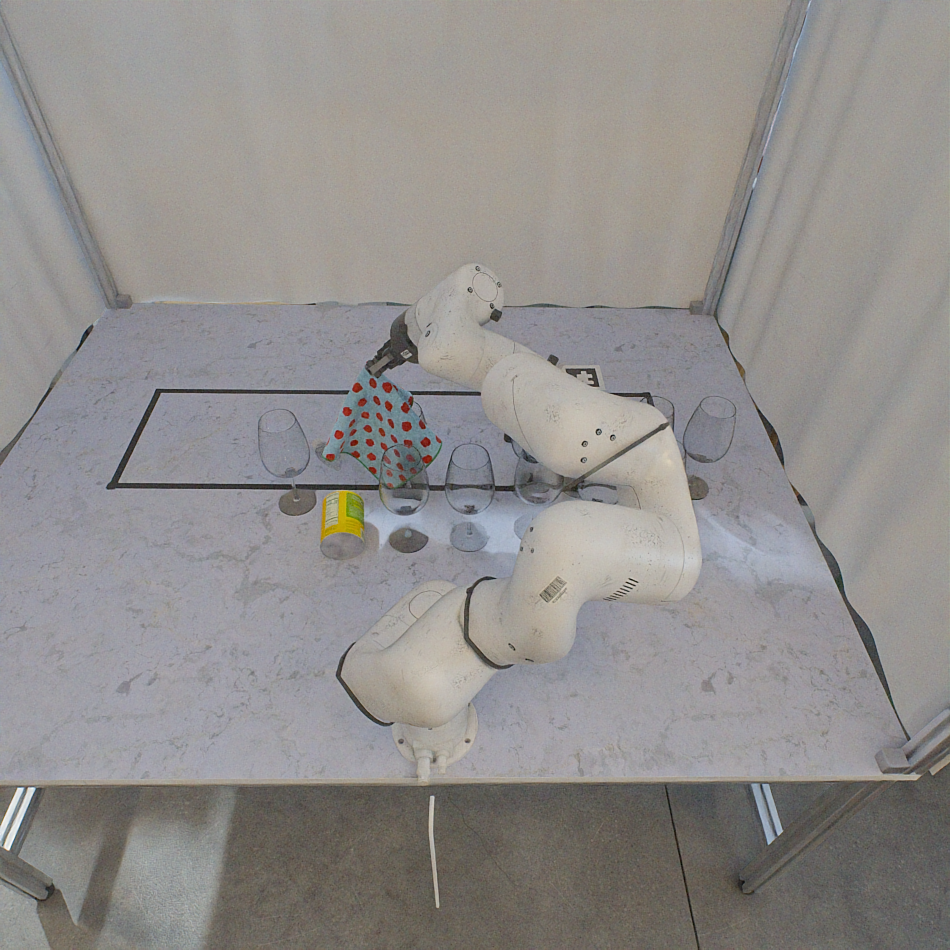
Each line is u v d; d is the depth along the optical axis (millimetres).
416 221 1643
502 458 1401
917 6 1004
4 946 1392
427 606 777
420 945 1407
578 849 1539
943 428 951
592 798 1617
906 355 1029
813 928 1442
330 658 1078
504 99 1444
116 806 1583
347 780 957
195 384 1549
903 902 1479
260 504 1301
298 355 1634
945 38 952
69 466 1361
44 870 1489
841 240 1208
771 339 1460
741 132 1502
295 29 1353
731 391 1571
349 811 1586
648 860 1526
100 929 1415
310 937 1413
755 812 1415
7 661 1063
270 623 1120
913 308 1015
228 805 1590
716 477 1376
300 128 1489
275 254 1692
